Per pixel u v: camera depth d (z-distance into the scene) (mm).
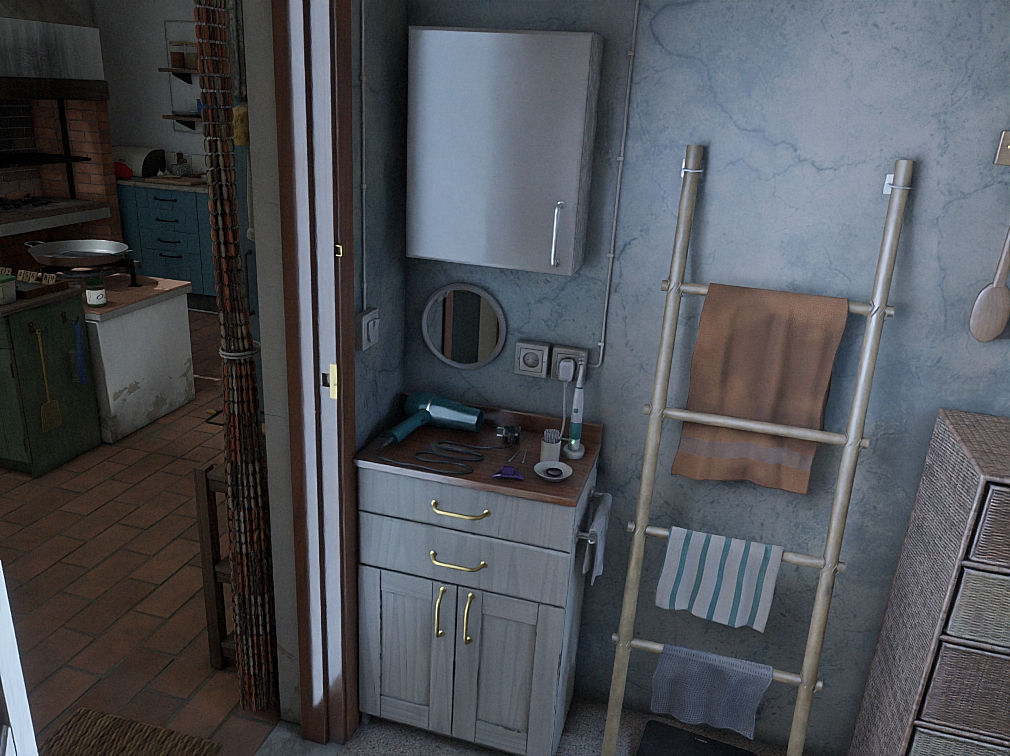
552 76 1631
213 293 5634
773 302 1694
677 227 1732
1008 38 1518
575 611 2051
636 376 1944
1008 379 1711
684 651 1858
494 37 1638
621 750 2126
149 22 5733
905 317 1729
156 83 5874
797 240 1740
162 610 2570
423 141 1751
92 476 3383
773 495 1944
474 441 1979
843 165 1668
